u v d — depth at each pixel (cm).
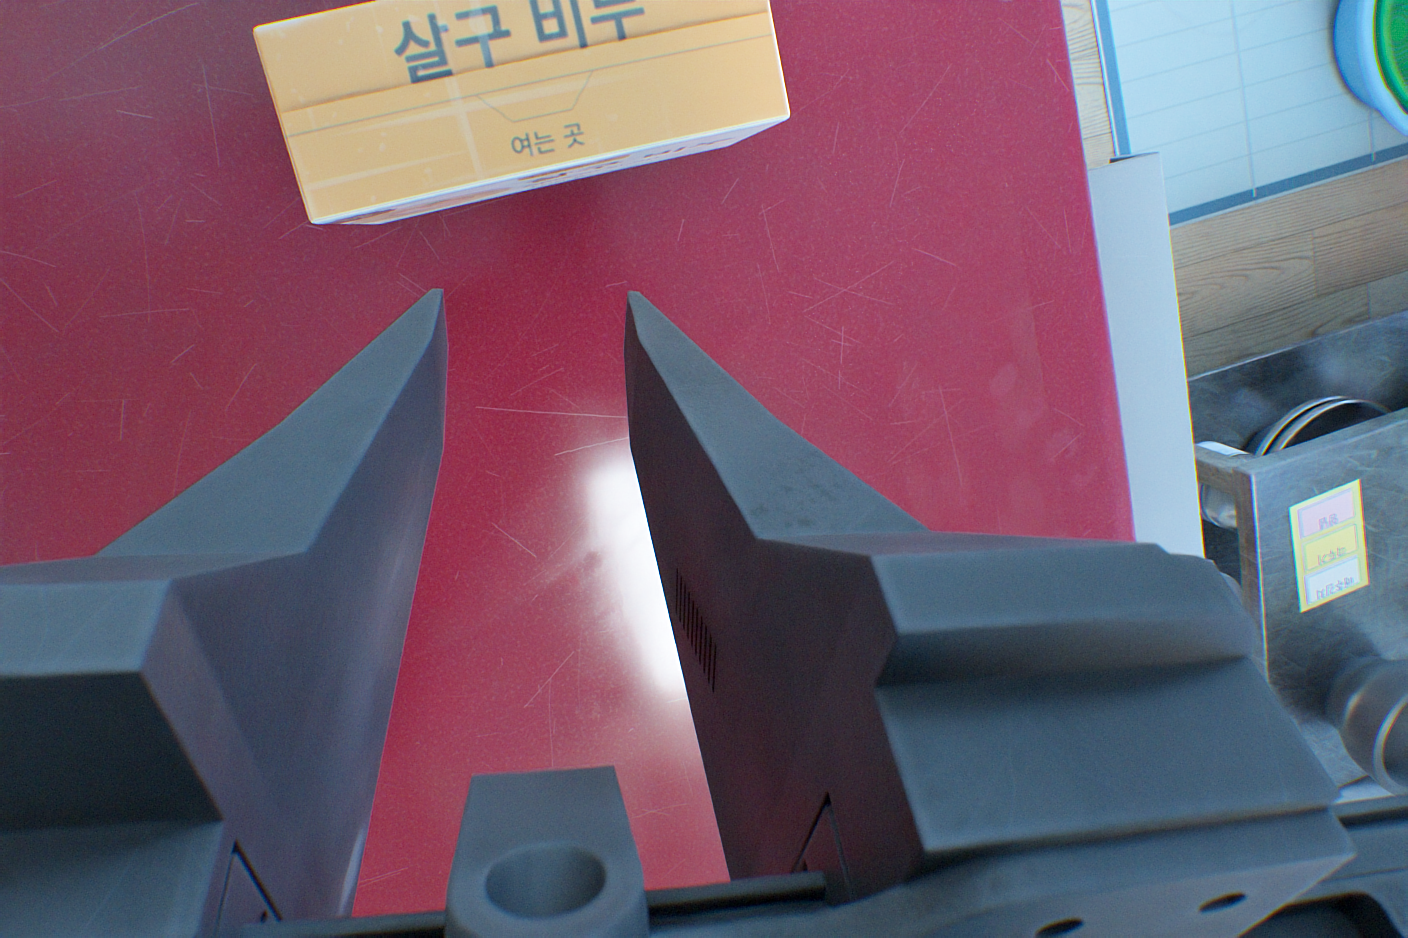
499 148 16.0
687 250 23.2
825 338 24.3
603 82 16.0
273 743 6.6
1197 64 125.5
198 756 5.2
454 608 24.4
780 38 22.3
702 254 23.3
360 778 9.0
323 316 22.0
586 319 23.2
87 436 21.7
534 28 15.6
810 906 6.6
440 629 24.4
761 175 23.0
